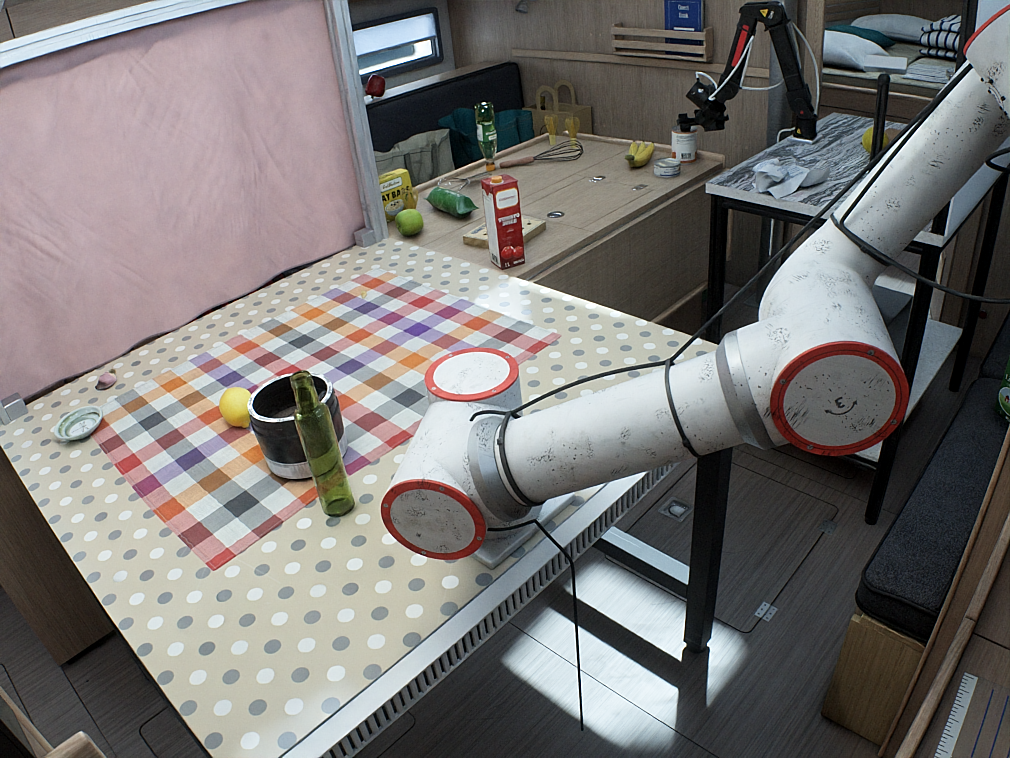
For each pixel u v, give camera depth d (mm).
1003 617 757
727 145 2938
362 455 1176
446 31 3647
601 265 2078
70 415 1327
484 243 2024
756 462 2271
